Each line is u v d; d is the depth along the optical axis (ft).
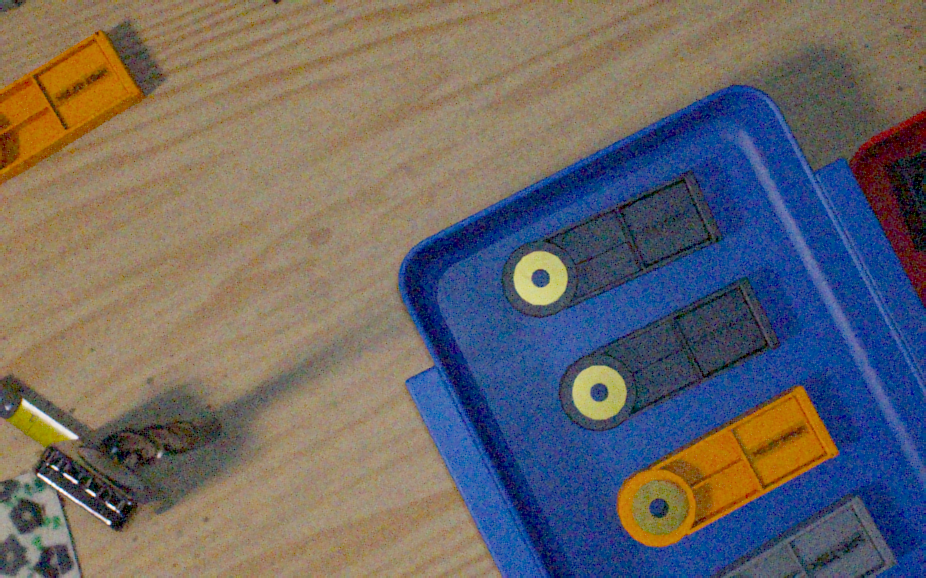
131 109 1.857
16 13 1.866
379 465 1.822
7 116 1.842
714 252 1.833
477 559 1.813
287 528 1.815
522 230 1.834
